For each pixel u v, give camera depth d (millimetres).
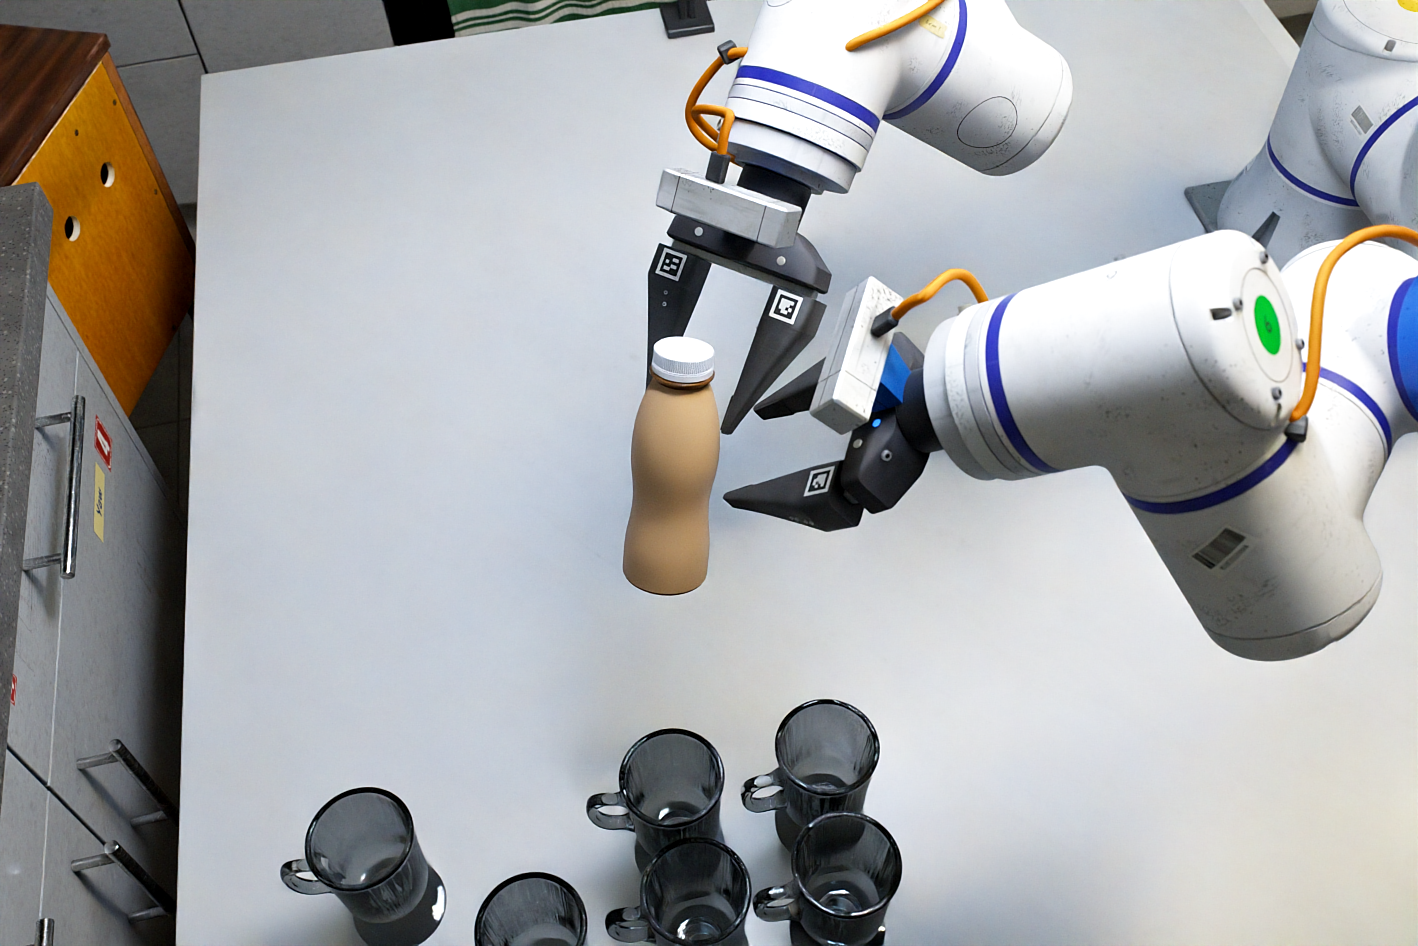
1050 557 1244
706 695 1169
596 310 1444
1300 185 1351
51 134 1526
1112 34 1704
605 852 1088
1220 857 1073
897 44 874
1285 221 1384
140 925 1269
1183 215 1507
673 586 949
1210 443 666
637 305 1446
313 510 1297
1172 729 1140
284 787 1129
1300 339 678
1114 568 1235
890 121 944
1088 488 1289
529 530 1277
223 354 1419
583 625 1214
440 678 1186
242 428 1359
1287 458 680
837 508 787
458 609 1227
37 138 1503
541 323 1434
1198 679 1167
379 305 1456
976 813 1100
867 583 1233
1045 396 687
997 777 1118
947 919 1050
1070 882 1064
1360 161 1235
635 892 1068
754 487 848
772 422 1347
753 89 871
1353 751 1124
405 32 2215
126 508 1473
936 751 1133
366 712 1168
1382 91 1218
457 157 1596
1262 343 649
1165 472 682
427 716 1164
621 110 1640
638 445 910
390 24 2225
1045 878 1067
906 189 1544
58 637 1213
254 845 1099
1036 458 716
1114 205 1519
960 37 896
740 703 1164
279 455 1338
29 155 1493
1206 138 1583
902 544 1257
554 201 1547
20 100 1531
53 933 975
